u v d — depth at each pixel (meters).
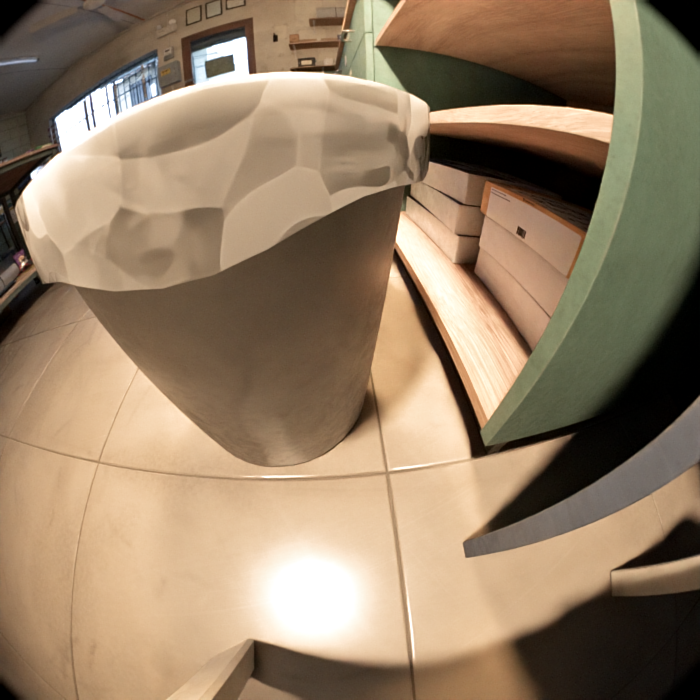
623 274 0.082
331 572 0.196
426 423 0.306
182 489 0.249
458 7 0.115
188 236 0.076
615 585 0.113
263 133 0.054
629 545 0.143
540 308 0.240
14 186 0.491
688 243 0.056
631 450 0.230
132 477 0.252
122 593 0.148
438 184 0.401
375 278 0.153
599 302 0.096
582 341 0.117
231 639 0.141
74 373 0.382
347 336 0.164
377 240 0.131
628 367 0.146
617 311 0.100
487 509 0.227
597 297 0.093
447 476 0.259
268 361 0.137
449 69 0.341
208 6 0.812
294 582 0.189
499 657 0.111
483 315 0.310
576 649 0.083
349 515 0.236
